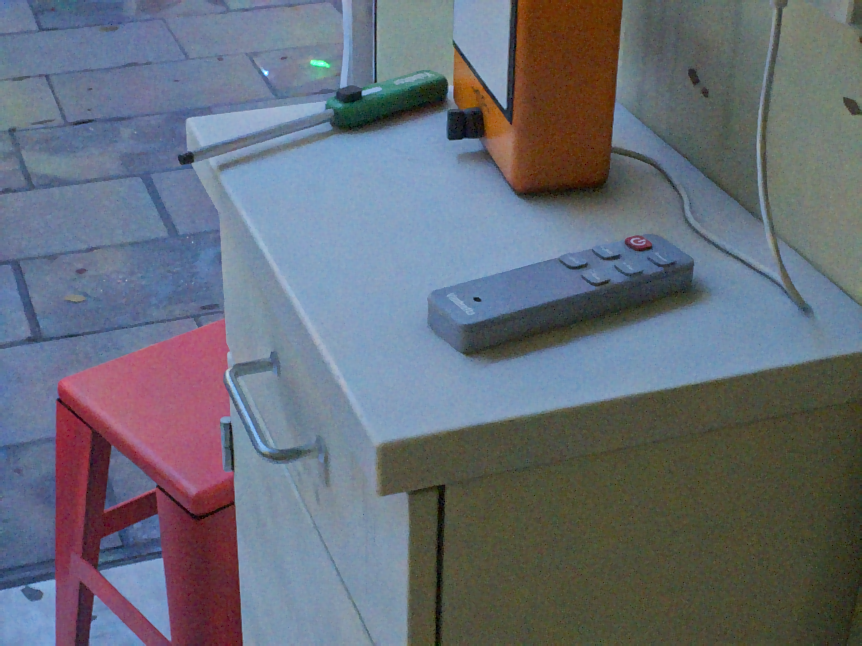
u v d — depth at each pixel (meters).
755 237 1.032
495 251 1.009
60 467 1.781
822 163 0.976
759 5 1.015
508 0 1.024
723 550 0.955
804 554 0.981
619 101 1.228
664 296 0.960
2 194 3.077
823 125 0.968
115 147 3.274
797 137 0.998
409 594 0.888
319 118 1.157
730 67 1.062
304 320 0.933
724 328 0.931
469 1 1.116
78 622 1.858
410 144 1.149
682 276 0.961
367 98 1.172
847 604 1.018
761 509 0.949
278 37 3.841
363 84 1.906
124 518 1.893
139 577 2.100
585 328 0.928
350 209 1.057
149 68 3.651
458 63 1.175
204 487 1.565
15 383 2.500
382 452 0.826
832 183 0.969
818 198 0.986
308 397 1.039
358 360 0.894
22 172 3.167
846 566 1.000
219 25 3.906
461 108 1.181
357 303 0.949
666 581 0.950
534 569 0.909
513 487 0.874
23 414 2.426
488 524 0.880
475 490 0.865
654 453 0.898
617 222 1.047
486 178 1.102
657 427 0.884
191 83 3.577
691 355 0.904
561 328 0.928
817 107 0.971
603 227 1.040
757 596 0.985
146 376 1.736
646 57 1.174
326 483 1.029
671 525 0.930
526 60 1.027
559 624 0.937
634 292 0.946
